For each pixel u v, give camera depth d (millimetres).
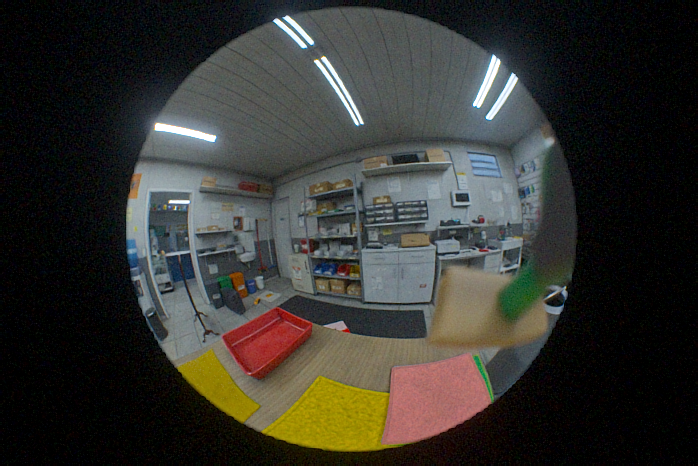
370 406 72
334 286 1998
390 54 321
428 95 741
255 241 2476
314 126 1382
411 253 1502
